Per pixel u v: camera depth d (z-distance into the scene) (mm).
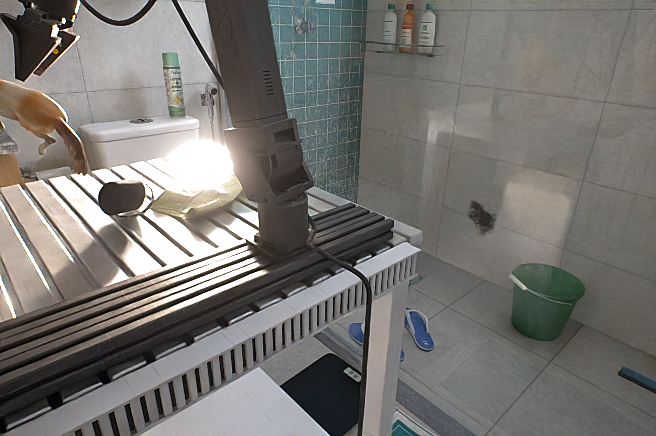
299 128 2158
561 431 1324
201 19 1658
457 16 1862
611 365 1591
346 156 2457
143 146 1482
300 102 2111
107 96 1522
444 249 2248
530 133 1763
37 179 1411
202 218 677
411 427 1313
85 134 1409
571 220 1733
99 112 1521
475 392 1458
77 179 826
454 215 2146
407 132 2226
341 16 2113
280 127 478
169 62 1512
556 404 1419
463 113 1962
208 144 1847
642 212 1543
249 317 458
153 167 925
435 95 2045
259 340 441
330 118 2280
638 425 1351
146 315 410
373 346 744
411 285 2052
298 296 495
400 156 2303
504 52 1754
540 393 1461
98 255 564
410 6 1938
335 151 2384
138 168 896
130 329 385
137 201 678
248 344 432
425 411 1371
